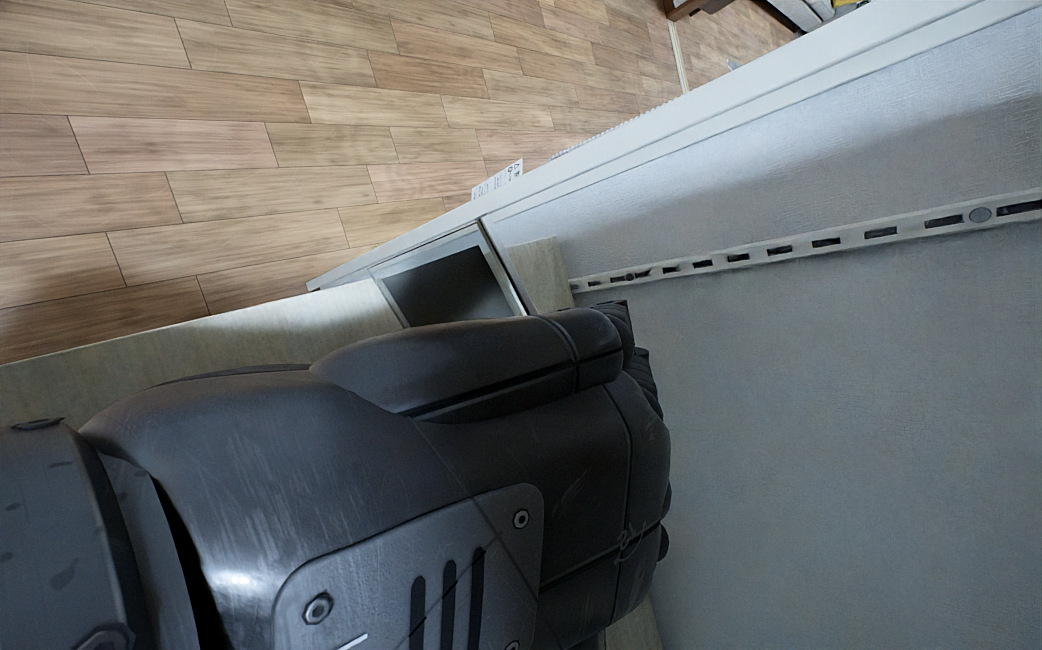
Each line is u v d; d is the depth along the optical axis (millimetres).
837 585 320
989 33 199
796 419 308
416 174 1195
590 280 391
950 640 278
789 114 261
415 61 1230
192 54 860
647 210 345
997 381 229
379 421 62
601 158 346
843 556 311
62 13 736
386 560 54
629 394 91
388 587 54
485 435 71
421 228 563
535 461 72
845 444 290
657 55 2325
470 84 1367
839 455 294
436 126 1259
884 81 228
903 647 300
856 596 313
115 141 767
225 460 50
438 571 59
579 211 392
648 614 445
